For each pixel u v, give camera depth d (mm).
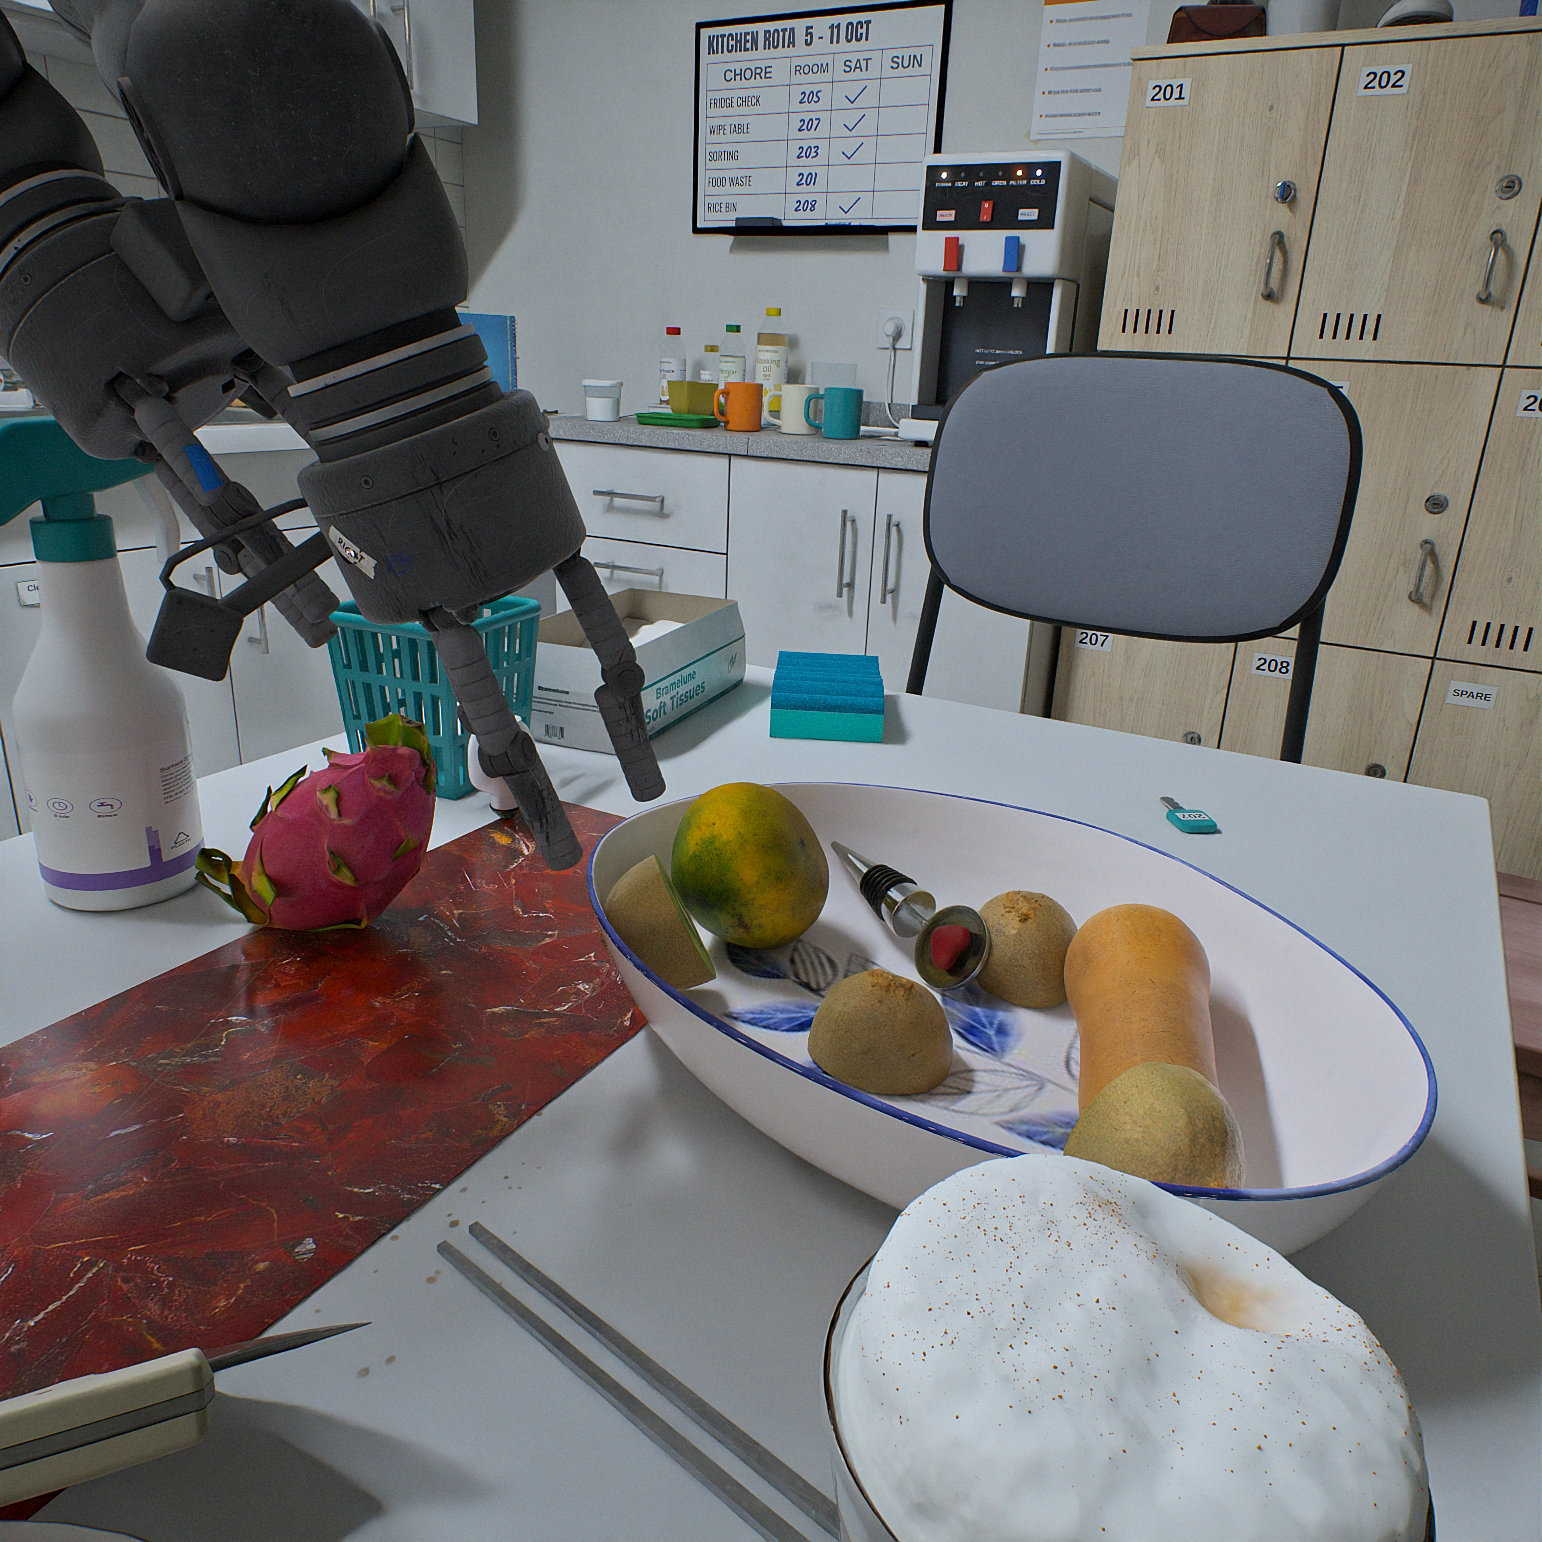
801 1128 376
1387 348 1880
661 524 2456
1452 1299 374
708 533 2407
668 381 2610
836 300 2694
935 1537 133
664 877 483
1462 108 1750
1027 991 510
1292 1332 159
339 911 544
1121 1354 142
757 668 1083
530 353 3145
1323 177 1858
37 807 563
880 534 2224
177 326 423
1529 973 1156
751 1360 340
